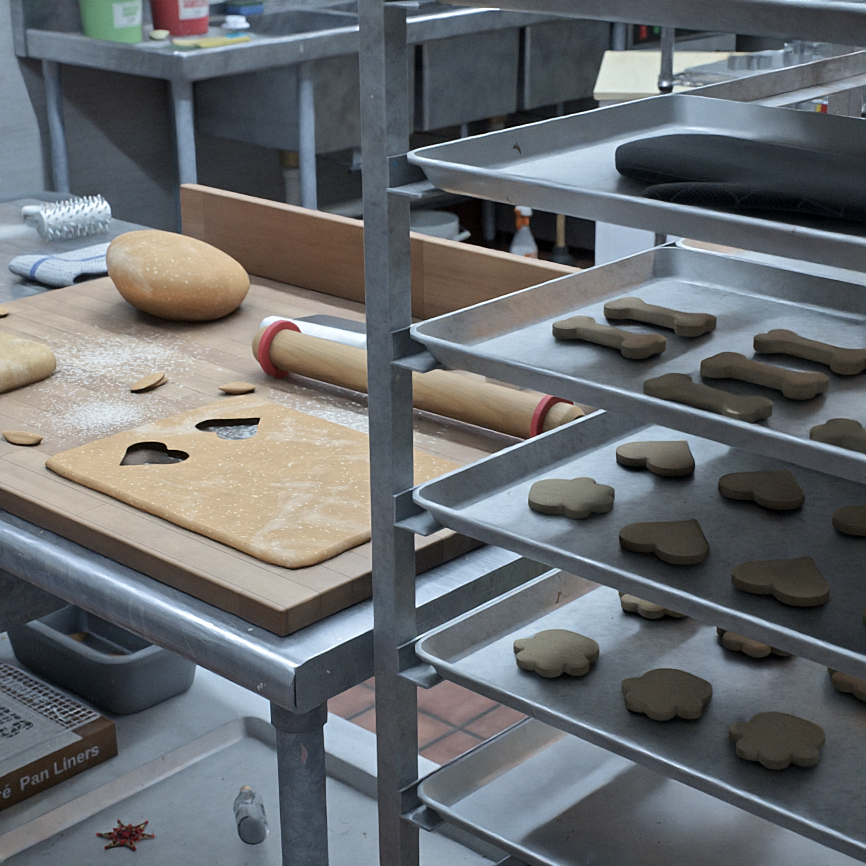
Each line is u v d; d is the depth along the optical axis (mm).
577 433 1460
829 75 1643
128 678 2537
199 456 1667
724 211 1162
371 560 1464
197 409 1791
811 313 1386
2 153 4667
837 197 1122
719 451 1462
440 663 1342
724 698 1333
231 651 1391
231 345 2020
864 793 1207
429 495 1337
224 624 1413
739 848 1372
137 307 2112
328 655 1370
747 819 1409
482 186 1196
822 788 1214
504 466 1396
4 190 4698
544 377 1200
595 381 1165
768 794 1208
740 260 1448
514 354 1296
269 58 4347
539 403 1656
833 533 1303
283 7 5161
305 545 1472
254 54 4309
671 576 1236
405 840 1440
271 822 2270
